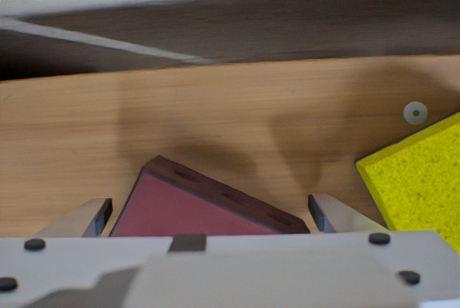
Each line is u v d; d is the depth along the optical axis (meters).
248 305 0.065
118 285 0.080
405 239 0.166
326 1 0.375
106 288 0.079
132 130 0.292
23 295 0.133
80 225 0.228
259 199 0.294
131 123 0.292
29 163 0.295
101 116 0.292
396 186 0.262
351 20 0.473
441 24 0.512
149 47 0.600
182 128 0.292
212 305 0.065
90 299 0.075
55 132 0.293
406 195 0.263
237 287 0.071
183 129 0.292
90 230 0.230
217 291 0.070
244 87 0.290
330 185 0.293
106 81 0.290
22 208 0.297
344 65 0.288
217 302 0.066
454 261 0.149
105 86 0.291
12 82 0.291
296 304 0.065
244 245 0.165
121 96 0.291
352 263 0.080
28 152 0.294
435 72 0.287
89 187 0.296
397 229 0.264
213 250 0.161
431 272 0.143
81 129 0.293
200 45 0.615
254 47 0.671
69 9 0.344
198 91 0.290
